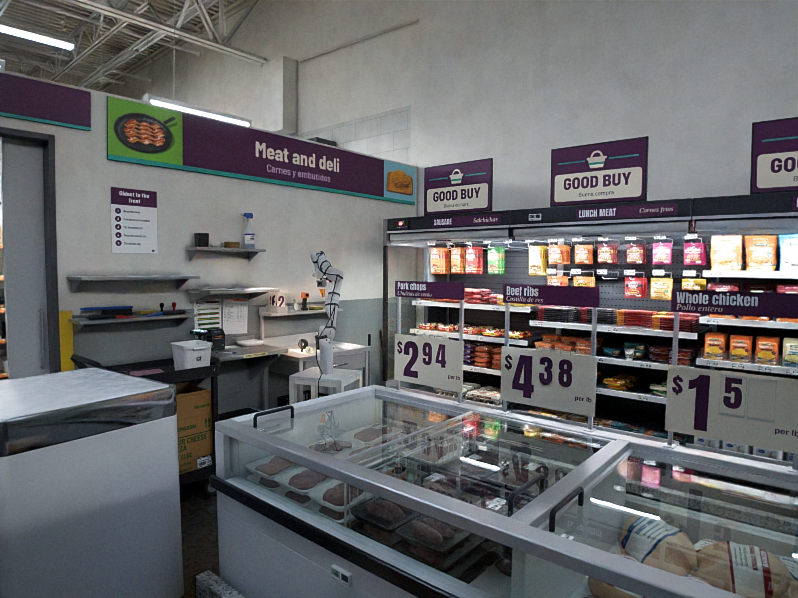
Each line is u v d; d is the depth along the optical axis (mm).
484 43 4982
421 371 2687
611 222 3270
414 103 5574
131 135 3316
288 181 4294
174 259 3600
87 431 1918
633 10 4079
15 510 1716
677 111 3917
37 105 2897
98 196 3197
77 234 3117
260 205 4115
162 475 2188
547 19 4555
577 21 4381
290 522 1849
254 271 4106
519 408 4256
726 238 3239
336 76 6339
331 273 3644
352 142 6209
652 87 4024
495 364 4276
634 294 3790
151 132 3413
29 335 3047
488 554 1820
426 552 1614
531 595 1284
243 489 2085
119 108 3247
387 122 5836
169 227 3560
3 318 6802
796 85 3414
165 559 2211
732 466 1759
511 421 2289
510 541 1289
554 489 1548
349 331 4940
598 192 3465
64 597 1856
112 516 2008
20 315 3006
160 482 2181
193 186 3677
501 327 4869
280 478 2095
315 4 6533
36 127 2912
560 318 3948
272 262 4232
